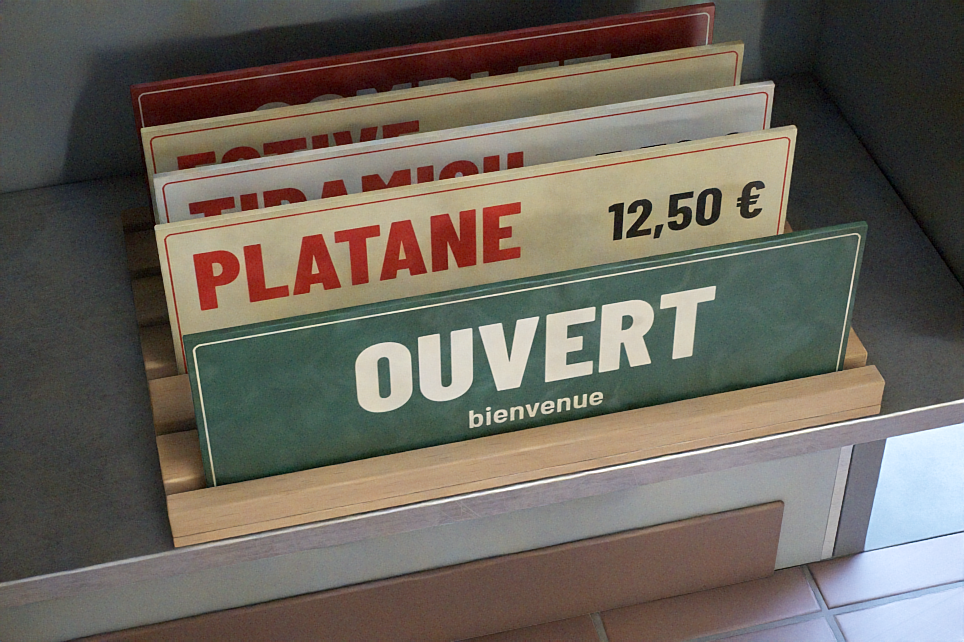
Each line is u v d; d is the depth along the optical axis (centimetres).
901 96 112.7
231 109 105.1
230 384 88.9
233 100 104.7
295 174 98.2
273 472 93.7
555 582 156.2
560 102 105.2
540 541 153.2
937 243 111.3
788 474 155.7
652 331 93.9
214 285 96.1
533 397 94.9
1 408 101.0
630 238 101.4
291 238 95.3
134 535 93.8
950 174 107.8
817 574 164.0
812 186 116.2
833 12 121.0
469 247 98.8
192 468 93.9
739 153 99.3
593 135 101.6
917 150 111.8
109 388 102.2
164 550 93.0
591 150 102.3
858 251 93.8
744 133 98.9
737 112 103.2
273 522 93.6
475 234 98.3
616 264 90.4
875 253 111.0
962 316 106.5
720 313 94.3
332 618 151.8
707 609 161.0
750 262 92.4
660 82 106.0
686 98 101.6
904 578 163.6
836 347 98.3
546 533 152.7
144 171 106.4
